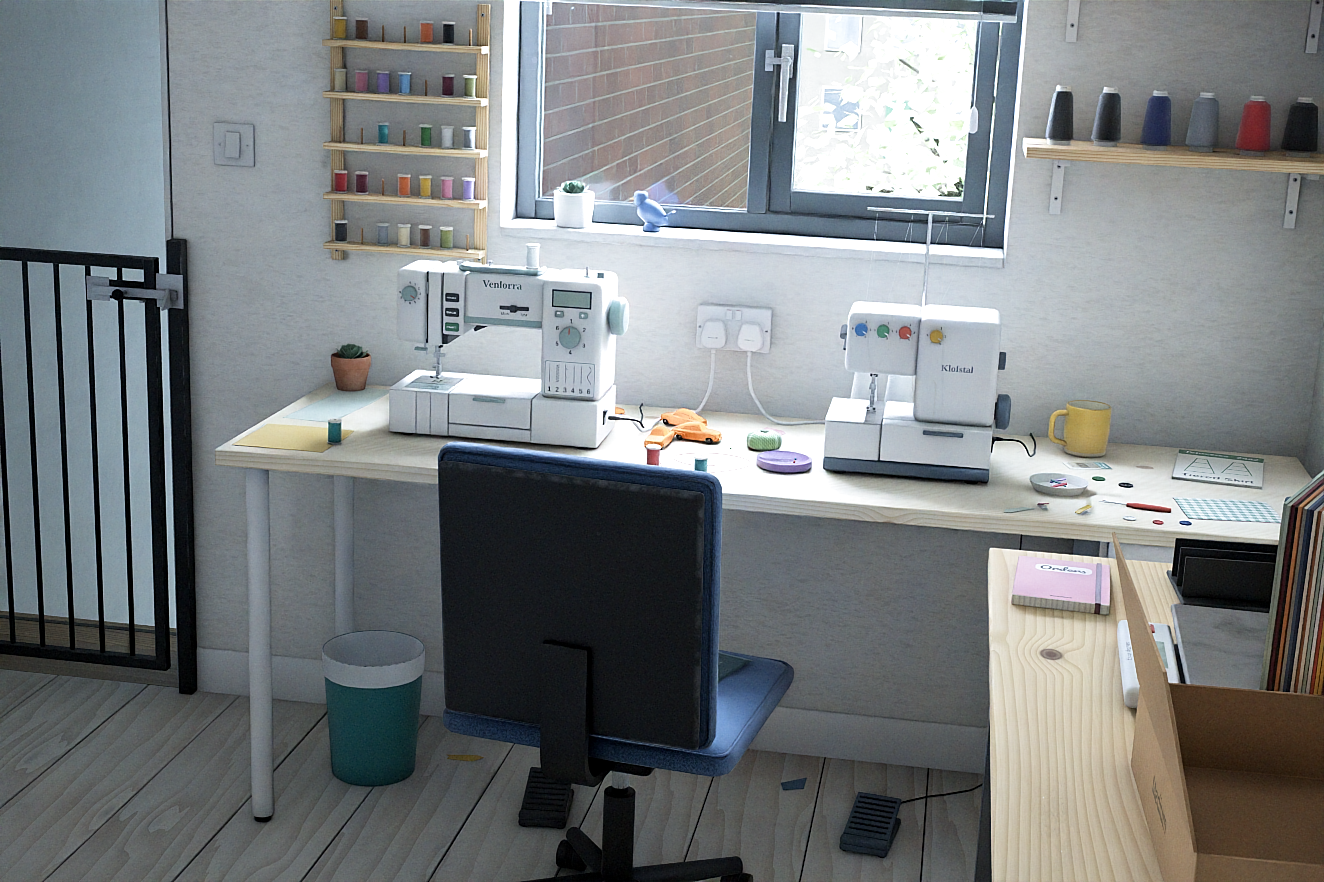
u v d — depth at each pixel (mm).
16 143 4951
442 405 3303
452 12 3557
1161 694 1278
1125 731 1660
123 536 5796
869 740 3772
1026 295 3507
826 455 3187
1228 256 3427
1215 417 3503
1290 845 1439
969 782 3706
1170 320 3473
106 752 3674
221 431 3852
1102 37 3370
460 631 2683
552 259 3644
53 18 5094
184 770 3606
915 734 3752
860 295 3559
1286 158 3211
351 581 3765
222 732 3792
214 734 3780
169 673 4093
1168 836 1369
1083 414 3361
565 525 2574
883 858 3365
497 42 3557
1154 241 3443
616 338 3661
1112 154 3203
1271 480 3279
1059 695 1739
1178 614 1880
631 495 2527
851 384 3605
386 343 3744
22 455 5120
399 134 3634
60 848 3270
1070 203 3452
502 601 2645
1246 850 1427
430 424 3317
